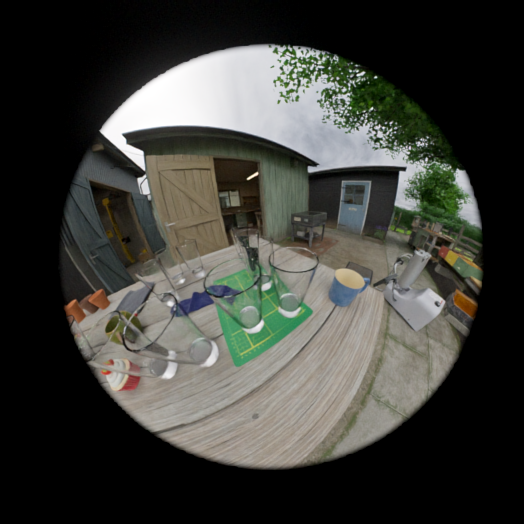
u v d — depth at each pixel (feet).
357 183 8.210
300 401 0.247
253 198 16.213
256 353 0.499
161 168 2.264
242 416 0.184
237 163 7.050
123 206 4.992
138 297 0.746
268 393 0.298
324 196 12.290
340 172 9.089
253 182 14.929
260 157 5.380
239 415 0.187
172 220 3.505
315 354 0.466
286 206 8.596
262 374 0.392
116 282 2.379
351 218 10.562
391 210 6.456
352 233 11.226
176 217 3.610
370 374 1.080
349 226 11.175
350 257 6.055
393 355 1.166
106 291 1.763
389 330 1.792
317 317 0.702
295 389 0.307
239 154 4.531
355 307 0.704
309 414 0.181
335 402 0.203
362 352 0.390
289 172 7.285
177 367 0.341
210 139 3.237
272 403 0.250
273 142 4.345
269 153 5.529
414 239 6.210
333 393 0.247
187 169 3.139
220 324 0.686
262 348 0.528
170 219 3.419
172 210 3.365
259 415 0.195
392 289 2.345
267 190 6.847
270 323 0.691
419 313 1.310
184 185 3.332
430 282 2.426
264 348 0.528
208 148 3.462
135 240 7.205
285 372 0.396
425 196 15.655
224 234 5.932
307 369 0.395
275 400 0.264
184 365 0.367
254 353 0.499
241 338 0.588
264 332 0.629
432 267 3.271
